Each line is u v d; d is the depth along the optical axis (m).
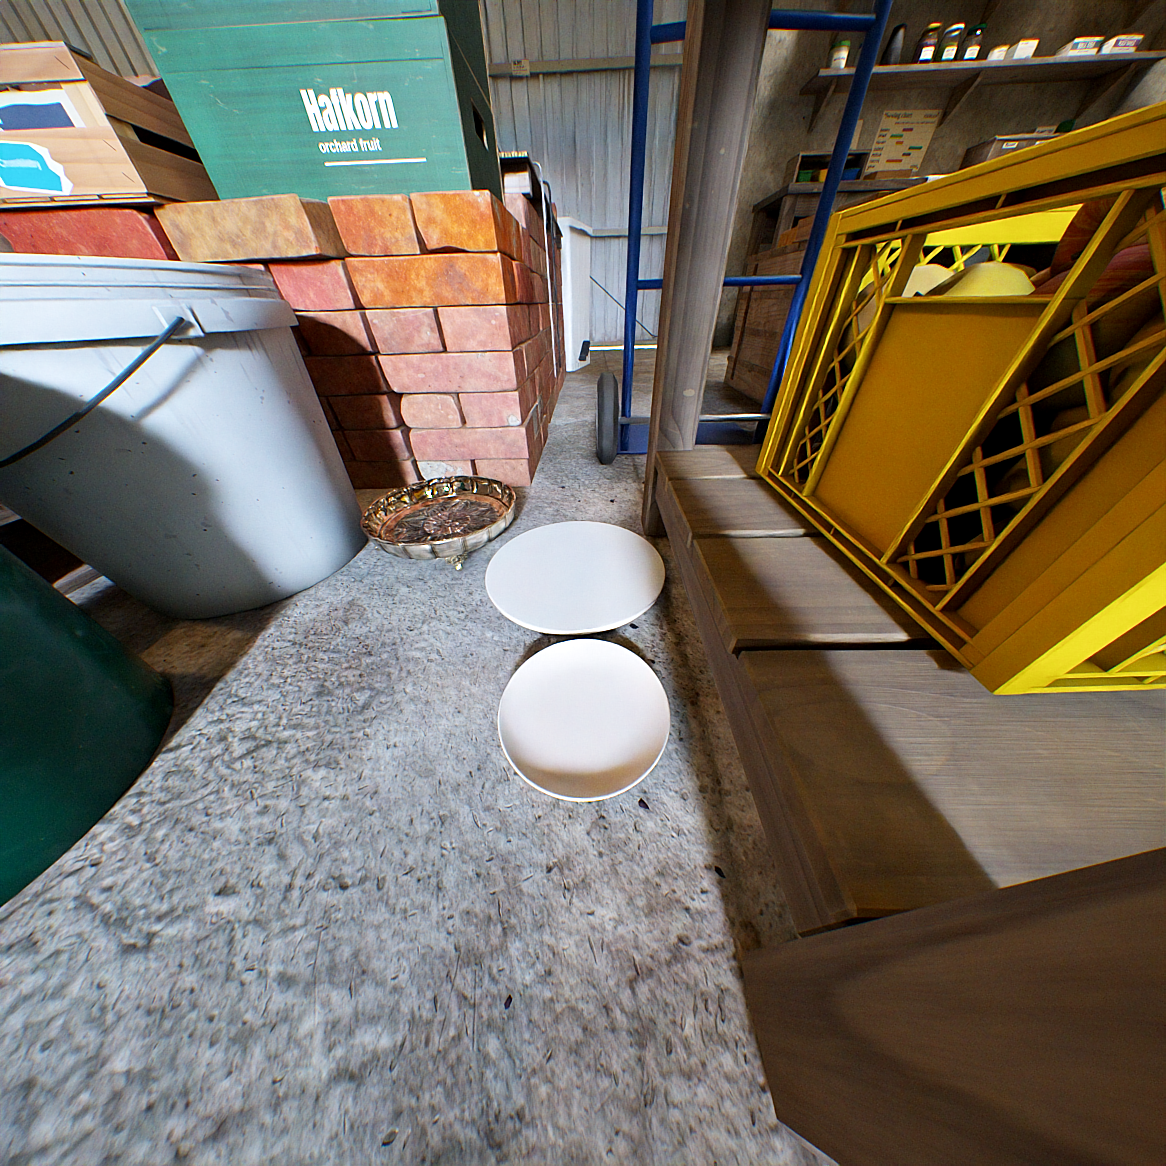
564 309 1.850
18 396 0.282
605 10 1.965
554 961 0.213
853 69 1.899
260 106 0.475
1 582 0.249
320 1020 0.198
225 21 0.435
